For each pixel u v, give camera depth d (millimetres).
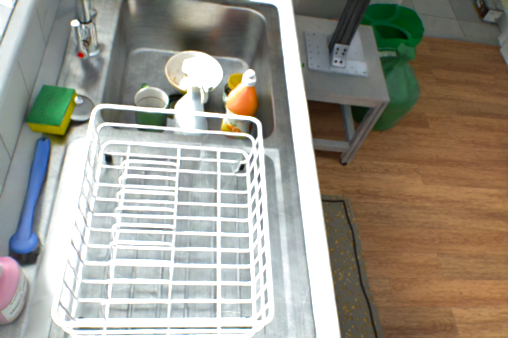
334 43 1785
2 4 808
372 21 2301
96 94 954
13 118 830
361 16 1671
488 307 1883
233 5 1211
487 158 2371
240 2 1223
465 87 2664
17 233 724
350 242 1909
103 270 759
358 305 1762
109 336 681
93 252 773
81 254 764
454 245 2023
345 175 2121
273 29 1188
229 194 890
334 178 2098
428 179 2209
